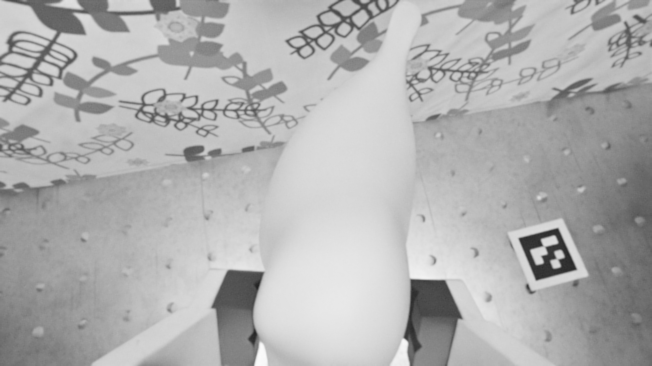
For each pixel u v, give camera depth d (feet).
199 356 0.265
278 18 0.912
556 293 1.384
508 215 1.481
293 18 0.920
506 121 1.610
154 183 1.566
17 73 0.933
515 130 1.595
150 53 0.948
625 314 1.355
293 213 0.327
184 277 1.441
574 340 1.333
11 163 1.343
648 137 1.568
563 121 1.602
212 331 0.272
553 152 1.559
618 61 1.416
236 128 1.389
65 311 1.413
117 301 1.419
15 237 1.509
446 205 1.501
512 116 1.616
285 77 1.143
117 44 0.900
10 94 1.000
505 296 1.386
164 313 1.401
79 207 1.542
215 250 1.470
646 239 1.436
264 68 1.085
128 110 1.163
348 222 0.263
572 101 1.631
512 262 1.424
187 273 1.445
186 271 1.448
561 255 1.426
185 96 1.146
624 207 1.478
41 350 1.372
